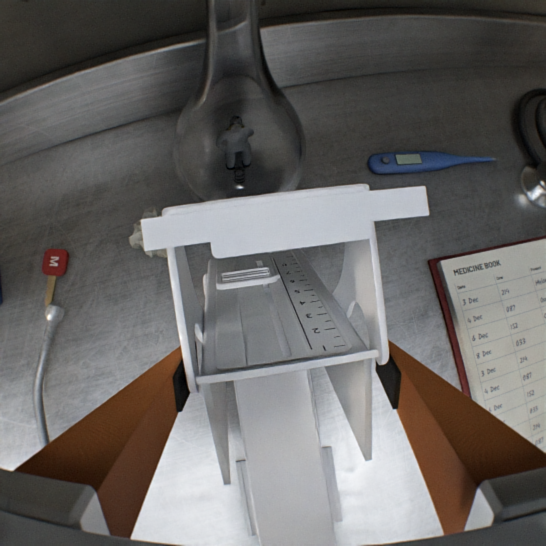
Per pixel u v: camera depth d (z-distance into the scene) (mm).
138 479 100
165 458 287
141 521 273
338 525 277
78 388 298
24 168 348
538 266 325
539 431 286
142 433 107
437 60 381
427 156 352
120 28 273
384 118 373
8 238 329
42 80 282
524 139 362
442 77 393
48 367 301
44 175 346
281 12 304
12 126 306
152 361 307
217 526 275
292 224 92
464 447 88
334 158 358
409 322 321
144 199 342
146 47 291
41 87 281
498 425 95
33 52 260
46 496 67
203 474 285
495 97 390
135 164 351
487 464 80
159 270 326
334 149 361
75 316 313
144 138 358
